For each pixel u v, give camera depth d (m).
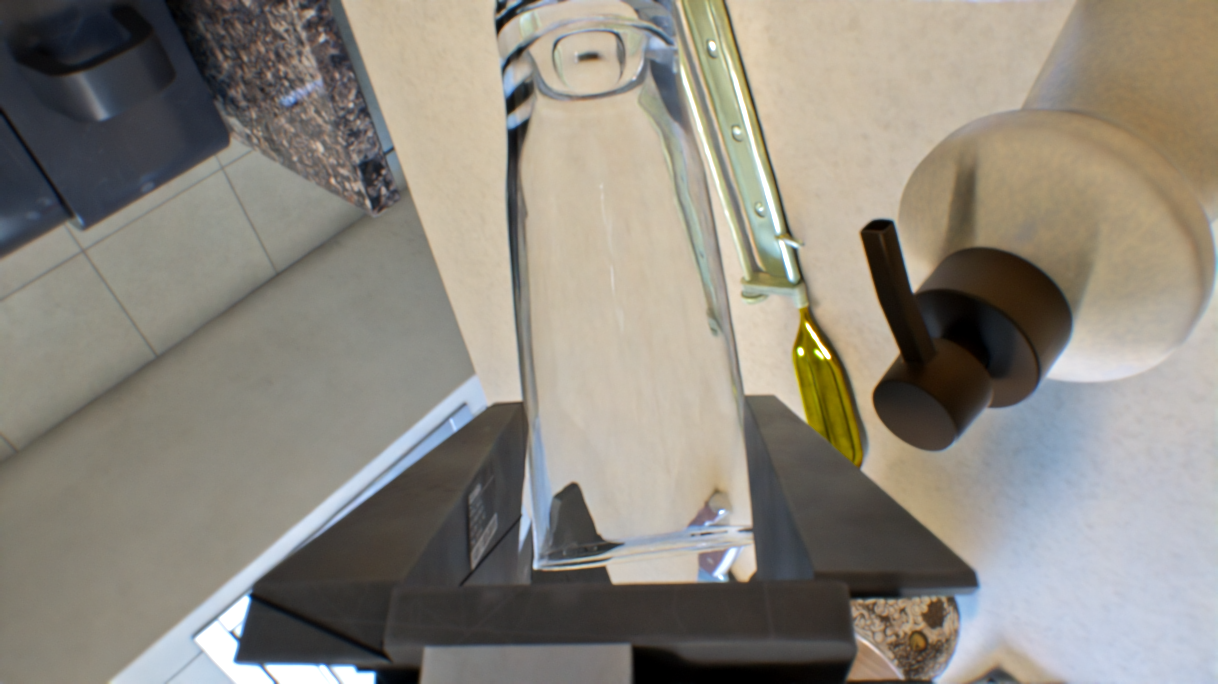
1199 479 0.369
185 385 1.232
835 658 0.104
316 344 1.256
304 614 0.110
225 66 0.793
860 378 0.474
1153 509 0.395
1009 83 0.321
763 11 0.374
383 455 1.111
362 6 0.583
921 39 0.333
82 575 1.036
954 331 0.210
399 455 1.133
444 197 0.669
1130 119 0.203
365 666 0.107
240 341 1.280
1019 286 0.183
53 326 1.157
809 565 0.113
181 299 1.275
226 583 1.006
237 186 1.270
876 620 0.492
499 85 0.534
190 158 0.791
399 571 0.115
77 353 1.194
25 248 1.096
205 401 1.206
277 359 1.245
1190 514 0.383
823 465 0.151
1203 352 0.334
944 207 0.204
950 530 0.501
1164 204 0.179
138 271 1.212
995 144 0.194
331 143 0.741
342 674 1.217
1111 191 0.181
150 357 1.274
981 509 0.473
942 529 0.506
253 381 1.221
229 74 0.798
